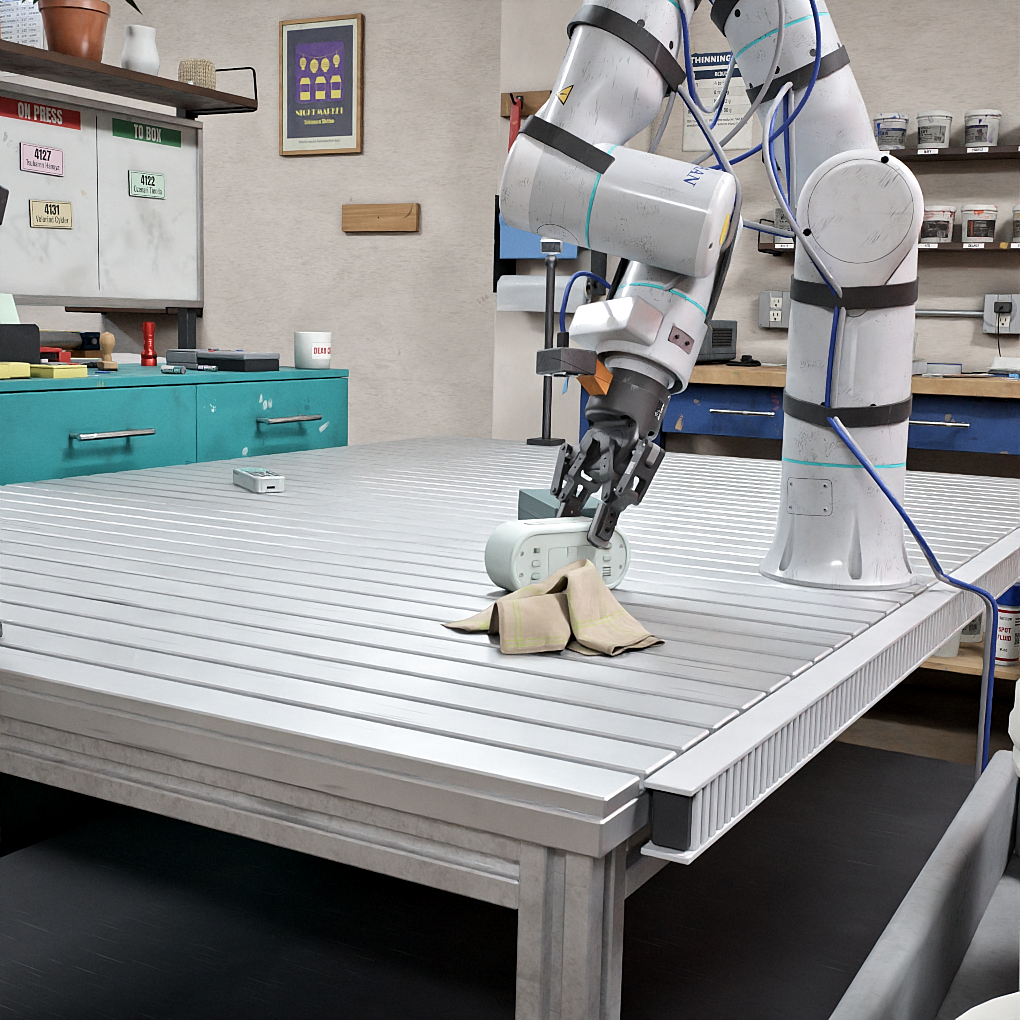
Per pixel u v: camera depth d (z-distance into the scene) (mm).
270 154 4794
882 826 2160
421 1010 1552
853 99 1389
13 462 2118
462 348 4513
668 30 1293
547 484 2139
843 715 1033
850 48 3823
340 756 829
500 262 4153
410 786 800
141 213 2834
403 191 4556
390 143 4560
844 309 1312
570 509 1332
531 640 1054
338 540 1559
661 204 1243
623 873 796
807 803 2256
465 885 800
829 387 1329
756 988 1623
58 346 2942
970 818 507
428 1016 1539
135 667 986
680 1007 1574
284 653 1037
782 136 1405
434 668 1005
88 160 2695
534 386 4217
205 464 2291
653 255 1271
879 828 2151
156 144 2855
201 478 2100
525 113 4113
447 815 789
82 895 1832
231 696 918
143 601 1208
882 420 1338
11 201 2538
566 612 1087
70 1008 1536
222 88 4862
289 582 1316
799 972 1666
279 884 1883
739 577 1396
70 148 2652
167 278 2918
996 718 3614
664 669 1019
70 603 1193
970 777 2408
